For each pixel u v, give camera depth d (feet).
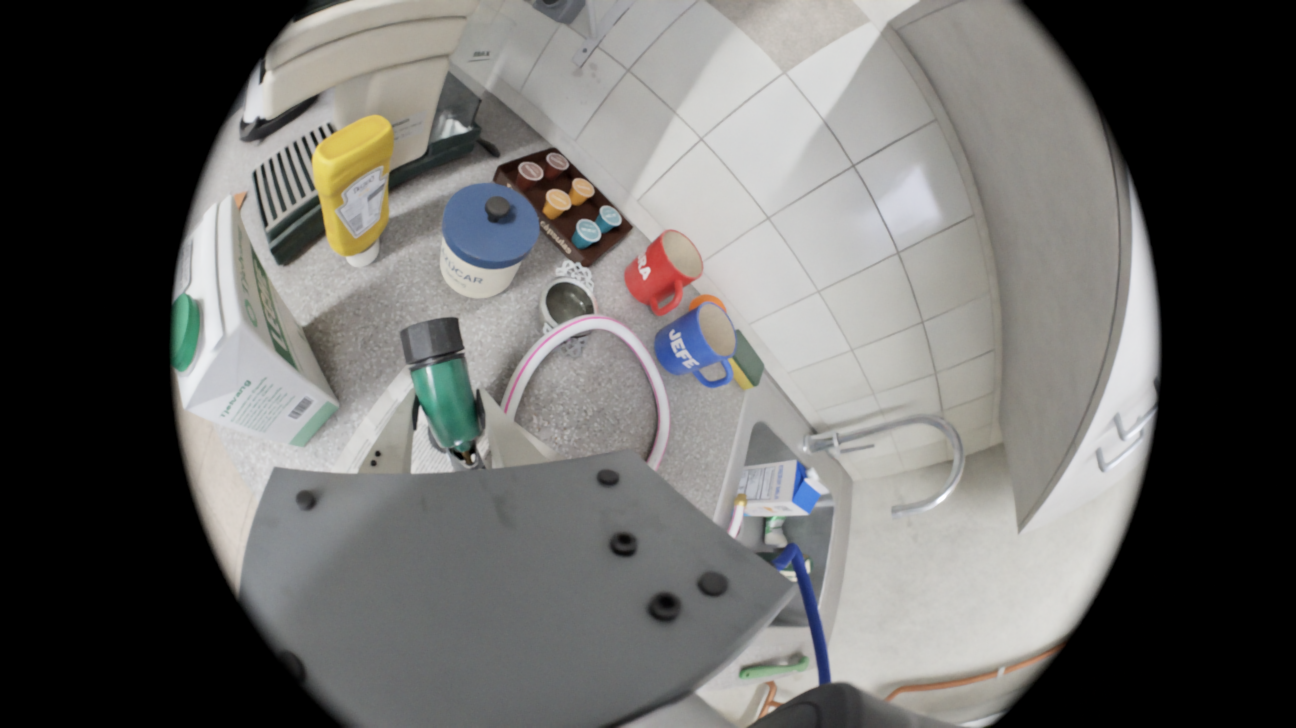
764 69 0.841
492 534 0.164
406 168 0.709
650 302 1.372
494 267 0.760
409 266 0.751
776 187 1.207
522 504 0.205
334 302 0.535
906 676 0.817
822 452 2.309
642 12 0.759
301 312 0.436
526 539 0.172
